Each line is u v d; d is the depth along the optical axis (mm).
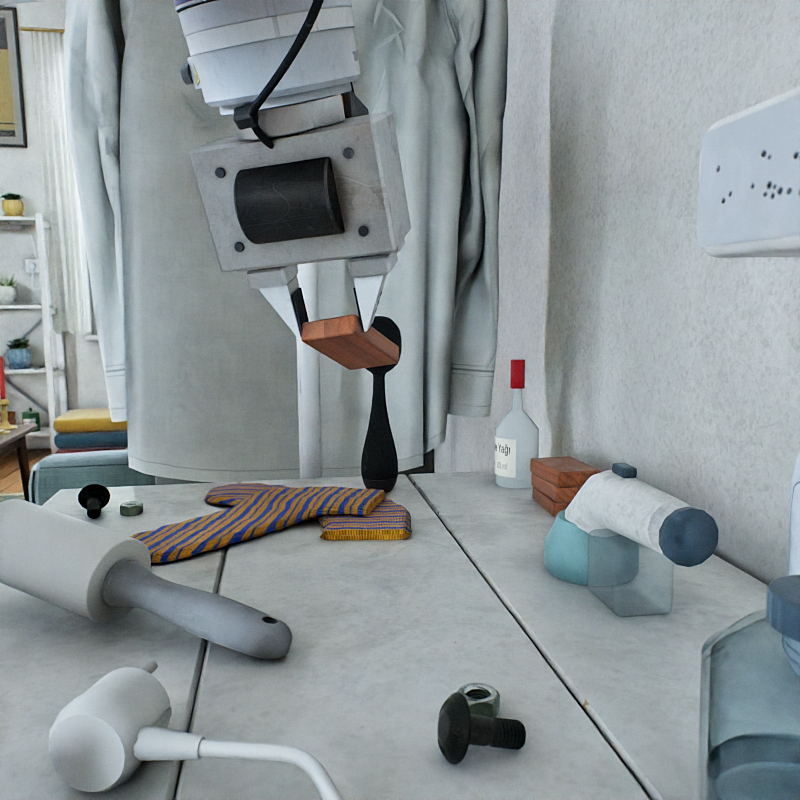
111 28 856
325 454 953
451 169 926
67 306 5033
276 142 454
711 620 475
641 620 475
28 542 473
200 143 879
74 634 462
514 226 1124
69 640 454
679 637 451
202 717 368
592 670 411
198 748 308
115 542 464
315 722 362
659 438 713
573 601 504
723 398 609
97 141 872
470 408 971
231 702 381
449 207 928
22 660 430
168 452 914
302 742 346
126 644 447
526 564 575
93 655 434
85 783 310
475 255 964
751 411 574
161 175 876
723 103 601
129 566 465
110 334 906
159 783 319
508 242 1155
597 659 423
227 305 902
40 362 5155
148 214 878
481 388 964
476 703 359
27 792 315
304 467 869
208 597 442
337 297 948
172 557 585
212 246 891
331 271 946
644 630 460
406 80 901
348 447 950
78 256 5110
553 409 984
